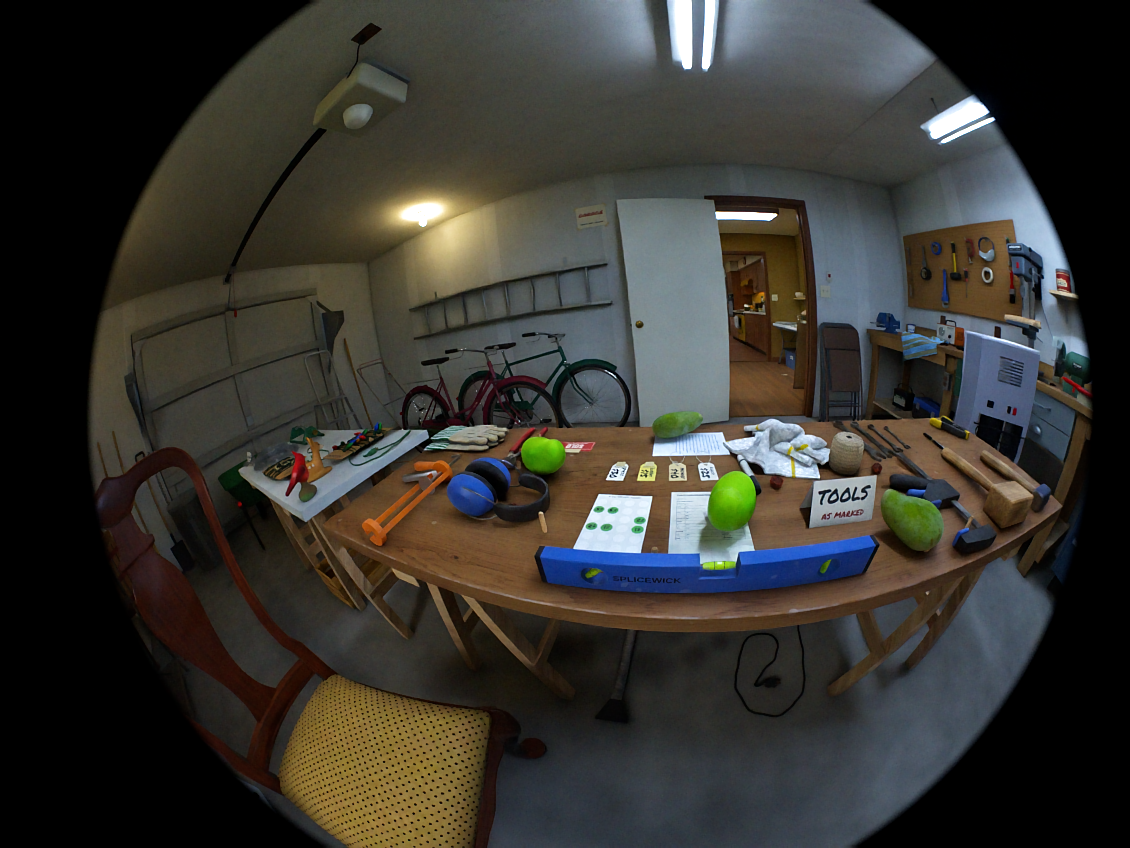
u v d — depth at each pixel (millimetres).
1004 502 149
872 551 245
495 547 446
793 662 643
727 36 464
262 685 184
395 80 508
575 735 568
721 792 307
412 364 3457
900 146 705
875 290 1868
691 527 440
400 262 2995
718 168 1928
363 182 1331
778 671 634
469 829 126
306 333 2377
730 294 8237
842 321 2102
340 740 195
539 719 624
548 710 657
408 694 647
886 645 372
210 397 1249
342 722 237
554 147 1650
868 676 448
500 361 3129
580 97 1067
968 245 691
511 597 350
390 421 3777
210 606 567
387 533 481
